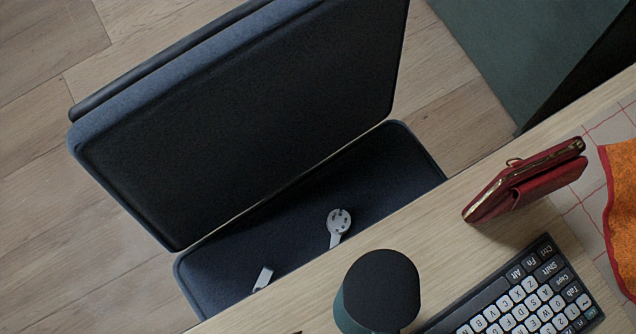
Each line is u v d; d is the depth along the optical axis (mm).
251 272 956
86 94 1547
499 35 1319
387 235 702
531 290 671
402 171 1018
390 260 483
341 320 569
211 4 1637
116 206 1458
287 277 685
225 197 862
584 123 751
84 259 1415
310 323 670
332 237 967
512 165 549
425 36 1621
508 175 582
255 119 729
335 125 887
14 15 1620
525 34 1223
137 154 630
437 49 1610
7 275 1395
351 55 744
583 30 1042
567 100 1452
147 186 696
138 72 609
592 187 722
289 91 733
